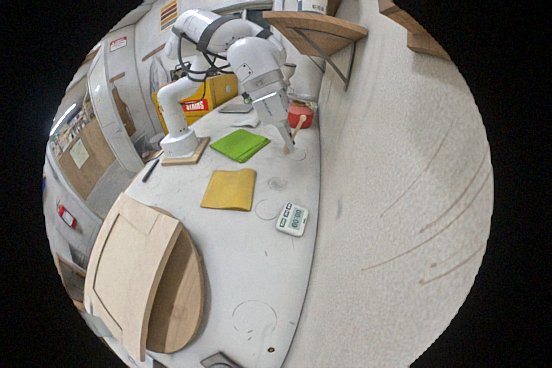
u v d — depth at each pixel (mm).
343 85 284
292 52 752
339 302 116
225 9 417
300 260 285
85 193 1148
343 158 255
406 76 53
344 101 277
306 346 113
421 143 57
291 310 213
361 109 178
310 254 293
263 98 187
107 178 1592
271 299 229
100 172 1584
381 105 115
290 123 654
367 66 131
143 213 220
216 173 441
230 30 123
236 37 144
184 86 334
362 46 124
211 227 327
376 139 132
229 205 355
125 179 1581
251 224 339
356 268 117
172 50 155
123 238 181
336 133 335
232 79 968
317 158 516
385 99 103
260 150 532
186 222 330
